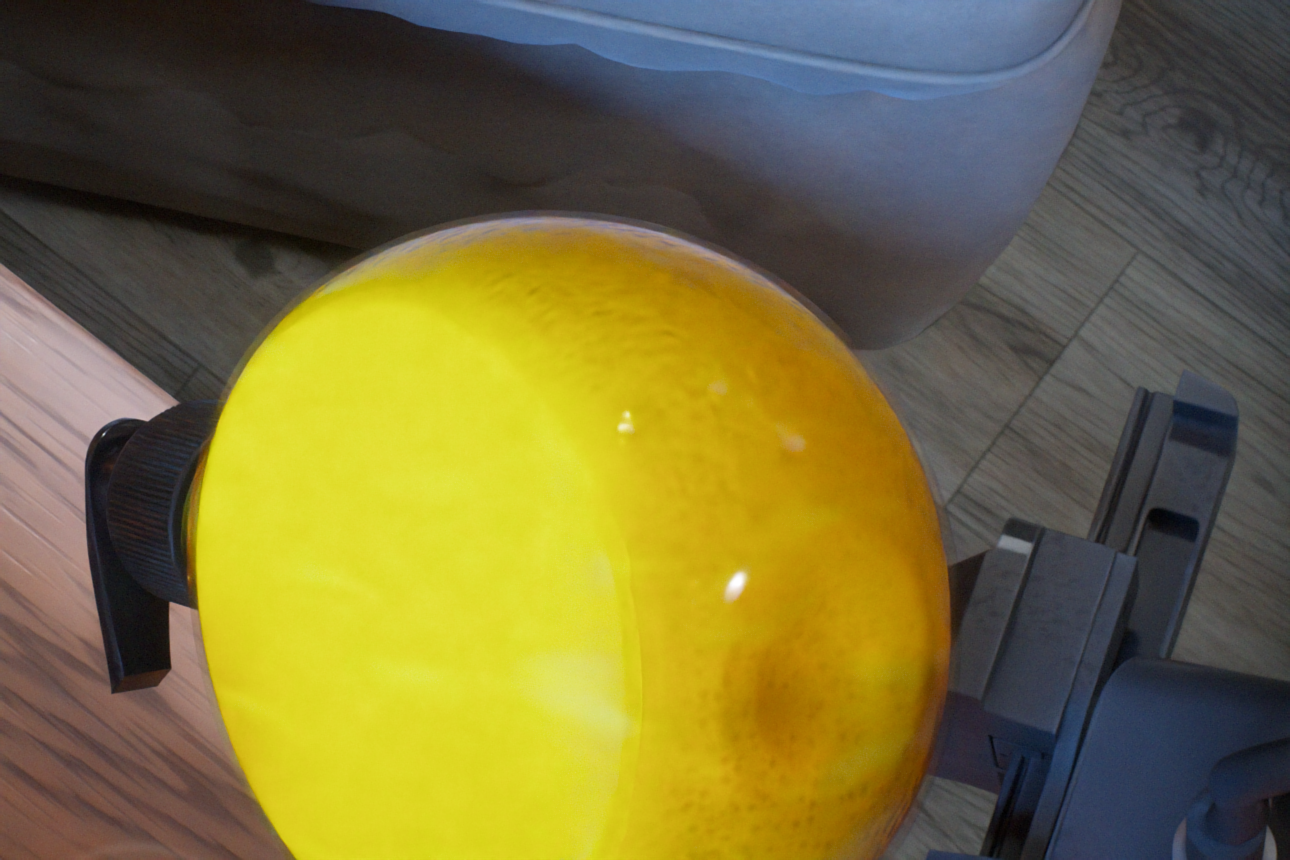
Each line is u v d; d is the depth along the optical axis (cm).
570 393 37.2
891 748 38.4
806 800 37.6
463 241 40.4
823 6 104.2
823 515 37.3
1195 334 162.4
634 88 123.2
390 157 136.8
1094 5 108.8
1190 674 35.4
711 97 122.8
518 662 38.2
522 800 38.3
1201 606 158.7
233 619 43.6
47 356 78.0
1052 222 163.9
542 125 128.5
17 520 76.9
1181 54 166.4
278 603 42.6
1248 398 161.5
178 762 75.4
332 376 41.0
